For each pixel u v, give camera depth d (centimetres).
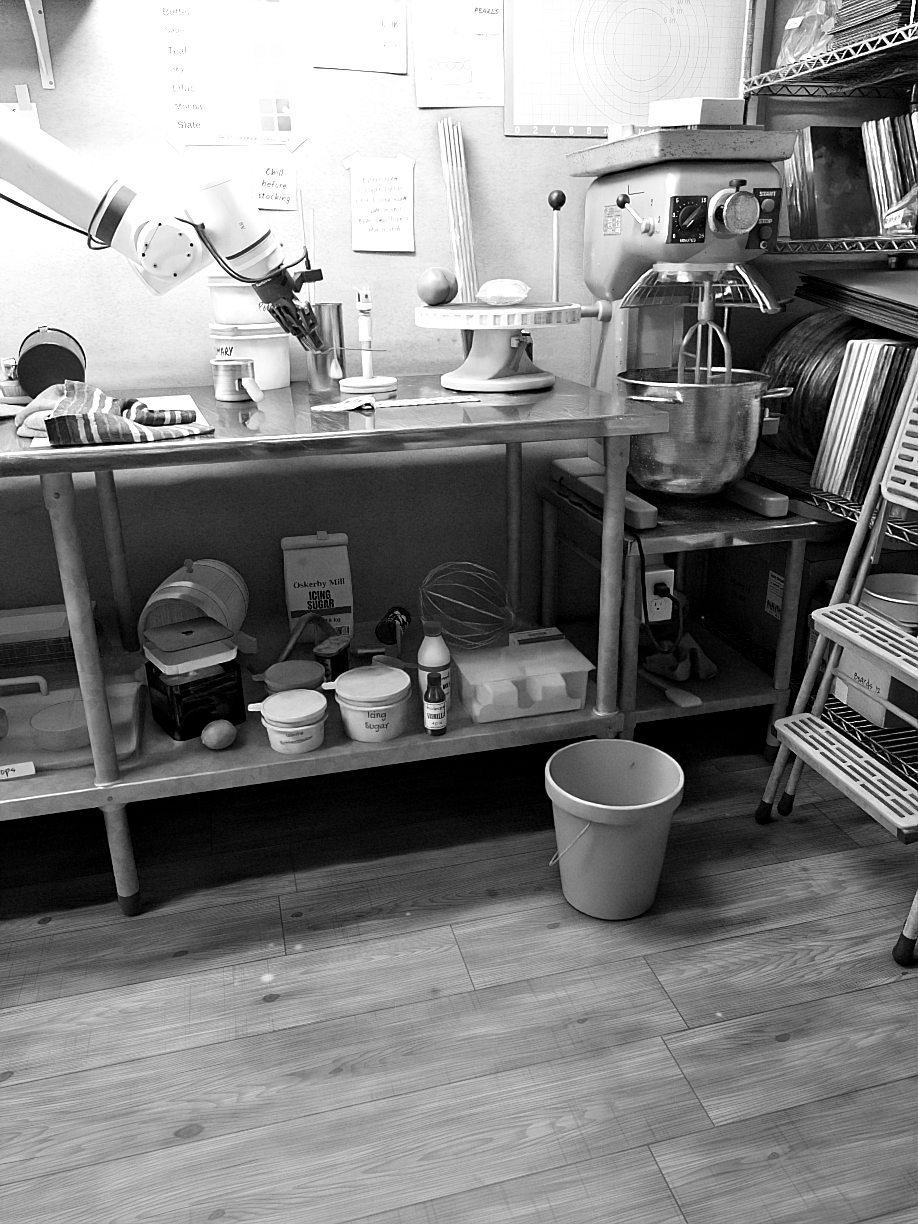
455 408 180.0
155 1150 135.3
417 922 180.8
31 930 180.7
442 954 172.4
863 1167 130.8
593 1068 147.6
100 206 151.8
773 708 230.5
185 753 183.3
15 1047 153.7
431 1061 149.4
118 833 176.6
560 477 247.0
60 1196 128.9
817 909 182.2
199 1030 156.4
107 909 186.1
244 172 216.2
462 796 222.8
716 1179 129.5
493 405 182.7
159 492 235.8
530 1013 158.5
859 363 204.9
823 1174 129.9
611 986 164.0
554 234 221.9
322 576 229.8
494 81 222.8
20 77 199.4
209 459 153.4
